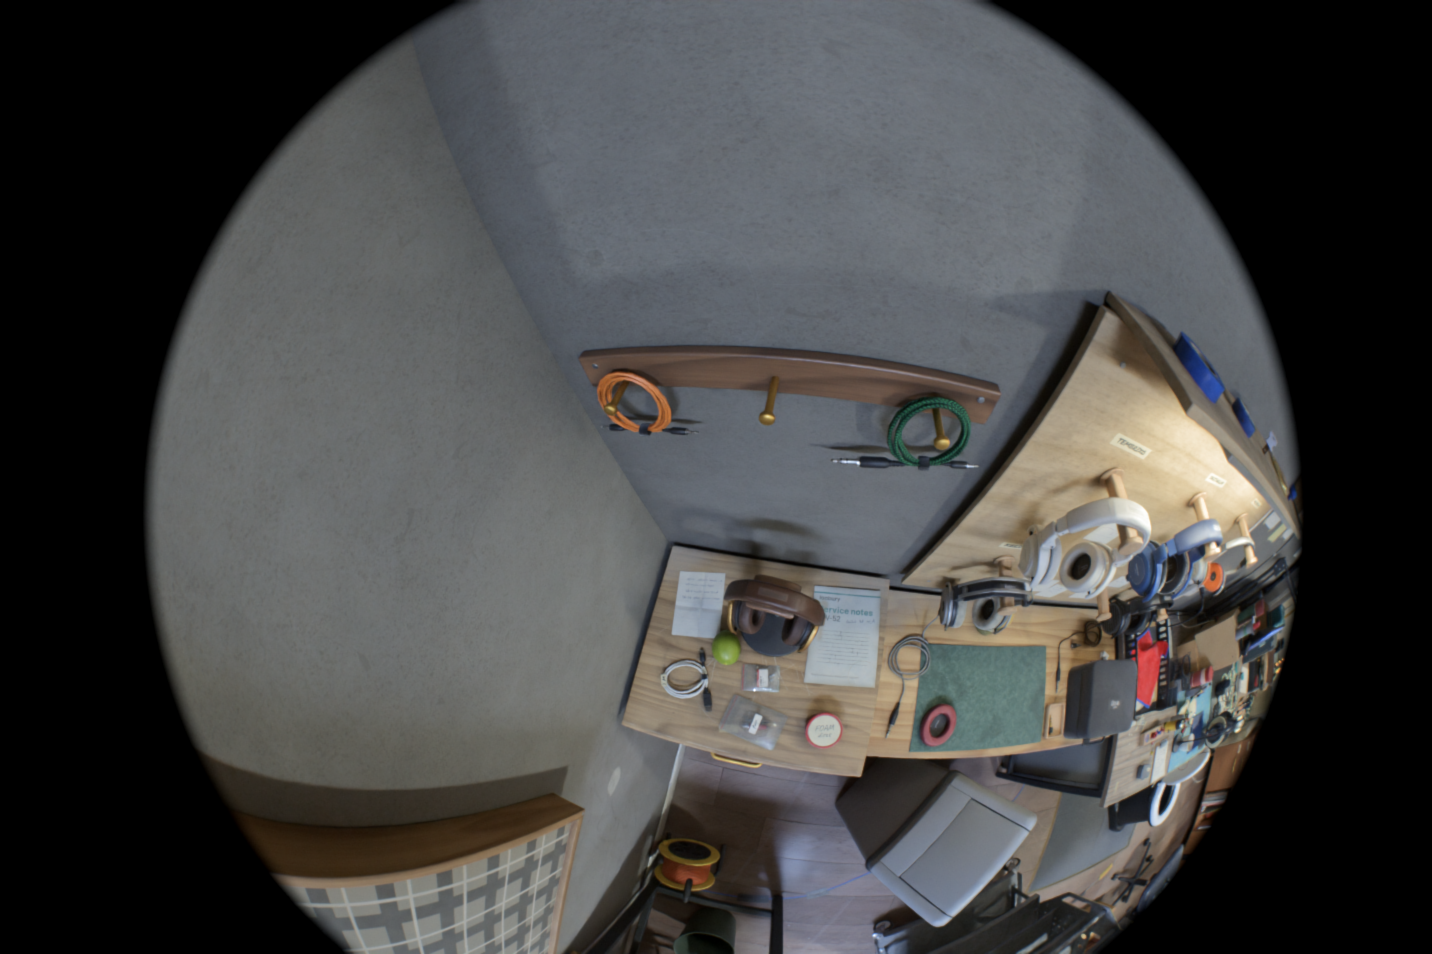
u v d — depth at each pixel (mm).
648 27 58
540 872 290
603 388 366
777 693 652
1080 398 201
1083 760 535
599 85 104
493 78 71
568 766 491
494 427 316
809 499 547
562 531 462
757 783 1181
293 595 114
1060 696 553
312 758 90
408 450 219
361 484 177
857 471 454
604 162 169
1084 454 249
